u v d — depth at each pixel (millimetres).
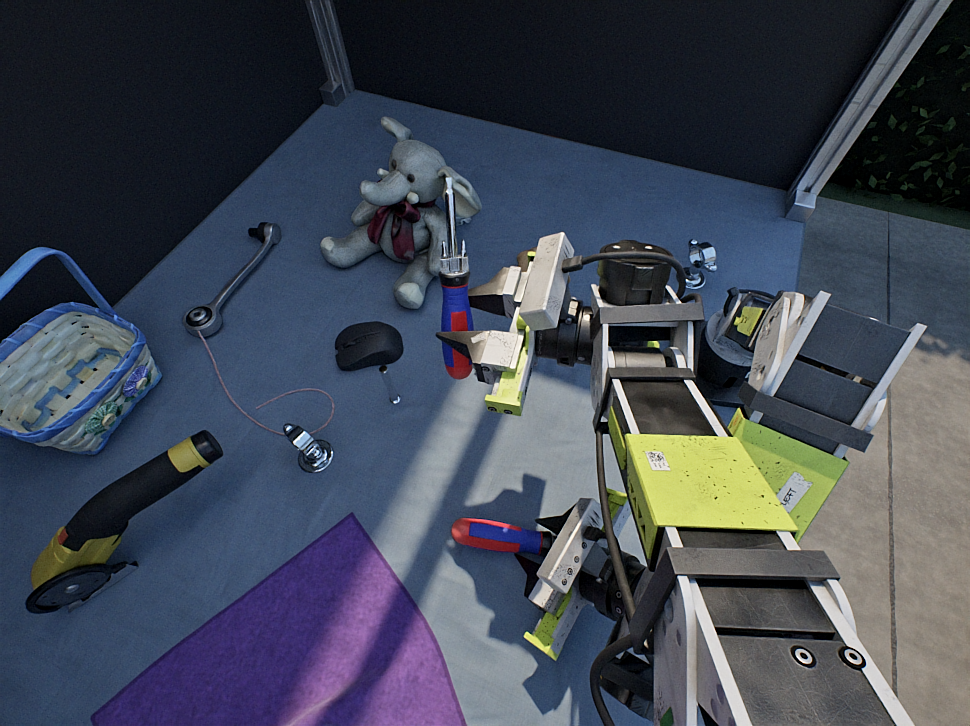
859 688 181
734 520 247
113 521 534
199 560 615
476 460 678
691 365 383
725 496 262
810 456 335
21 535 634
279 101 1016
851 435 320
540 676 546
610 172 997
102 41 694
